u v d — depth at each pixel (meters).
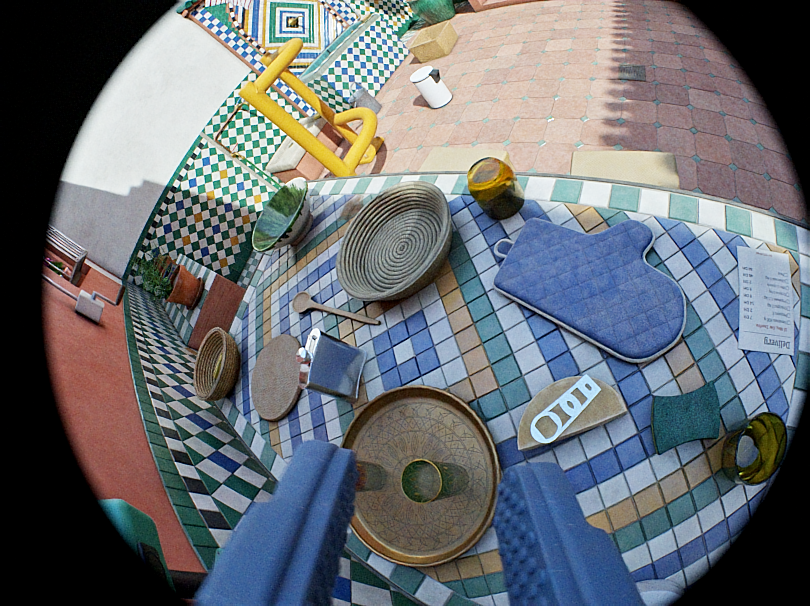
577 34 1.833
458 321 0.545
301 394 0.662
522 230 0.524
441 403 0.501
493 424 0.452
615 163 0.845
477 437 0.453
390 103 2.571
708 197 0.391
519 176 0.599
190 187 2.174
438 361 0.537
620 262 0.422
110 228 1.689
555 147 1.540
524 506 0.051
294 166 2.418
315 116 2.449
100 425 0.400
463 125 1.956
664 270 0.403
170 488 0.407
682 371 0.345
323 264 0.787
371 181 0.827
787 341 0.257
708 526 0.237
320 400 0.630
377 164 2.239
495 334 0.505
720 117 1.075
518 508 0.051
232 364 0.776
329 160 1.573
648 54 1.442
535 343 0.468
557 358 0.444
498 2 2.535
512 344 0.485
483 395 0.478
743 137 0.978
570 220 0.510
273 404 0.679
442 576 0.383
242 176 2.514
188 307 1.539
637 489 0.318
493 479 0.415
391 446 0.513
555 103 1.656
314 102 1.915
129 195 1.764
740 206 0.354
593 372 0.411
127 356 0.811
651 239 0.413
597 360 0.414
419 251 0.629
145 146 1.755
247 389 0.771
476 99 2.013
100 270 1.558
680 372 0.345
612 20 1.725
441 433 0.482
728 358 0.311
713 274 0.358
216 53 1.923
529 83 1.834
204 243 2.389
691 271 0.381
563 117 1.588
